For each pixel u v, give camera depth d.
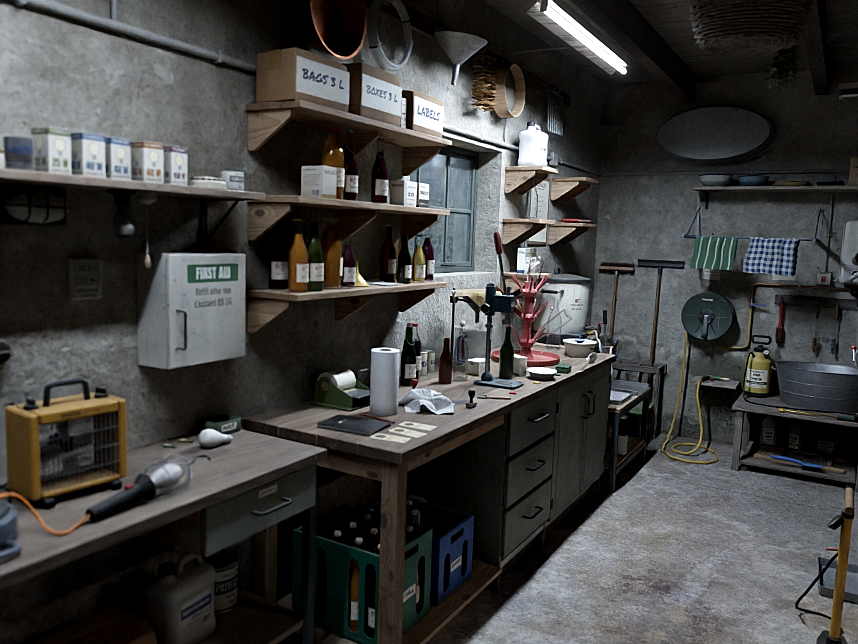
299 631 2.478
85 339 1.943
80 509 1.645
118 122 1.969
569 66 4.913
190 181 2.096
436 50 3.382
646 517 3.924
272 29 2.443
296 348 2.704
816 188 4.726
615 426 4.236
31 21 1.740
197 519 1.788
